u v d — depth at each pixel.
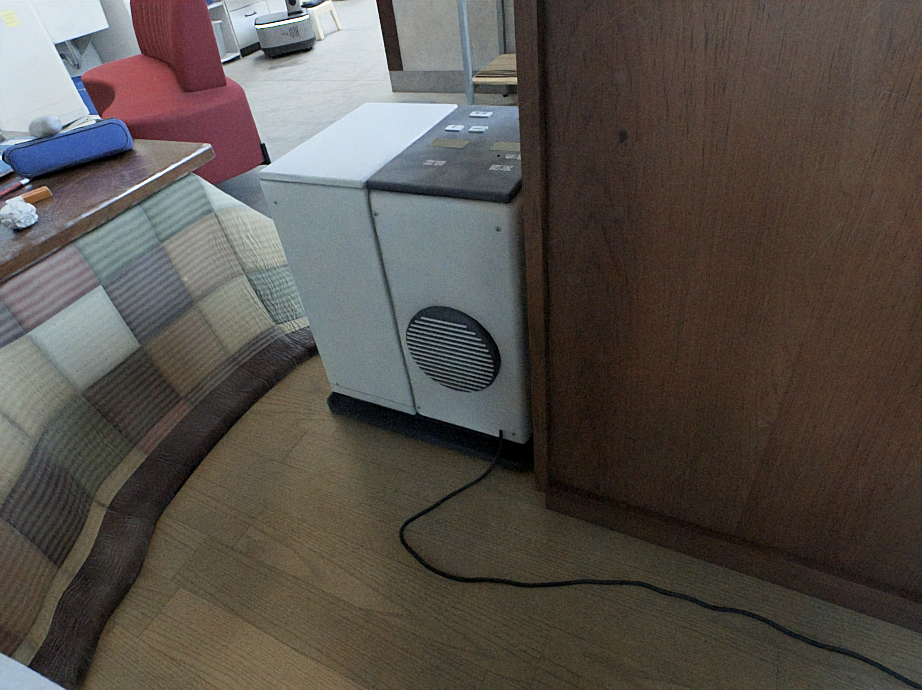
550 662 0.649
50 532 0.790
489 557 0.757
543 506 0.805
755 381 0.519
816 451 0.536
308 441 0.959
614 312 0.543
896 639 0.620
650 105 0.414
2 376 0.782
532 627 0.681
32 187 0.955
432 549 0.777
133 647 0.728
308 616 0.728
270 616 0.735
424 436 0.909
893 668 0.600
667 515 0.693
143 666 0.707
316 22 4.811
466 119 0.781
